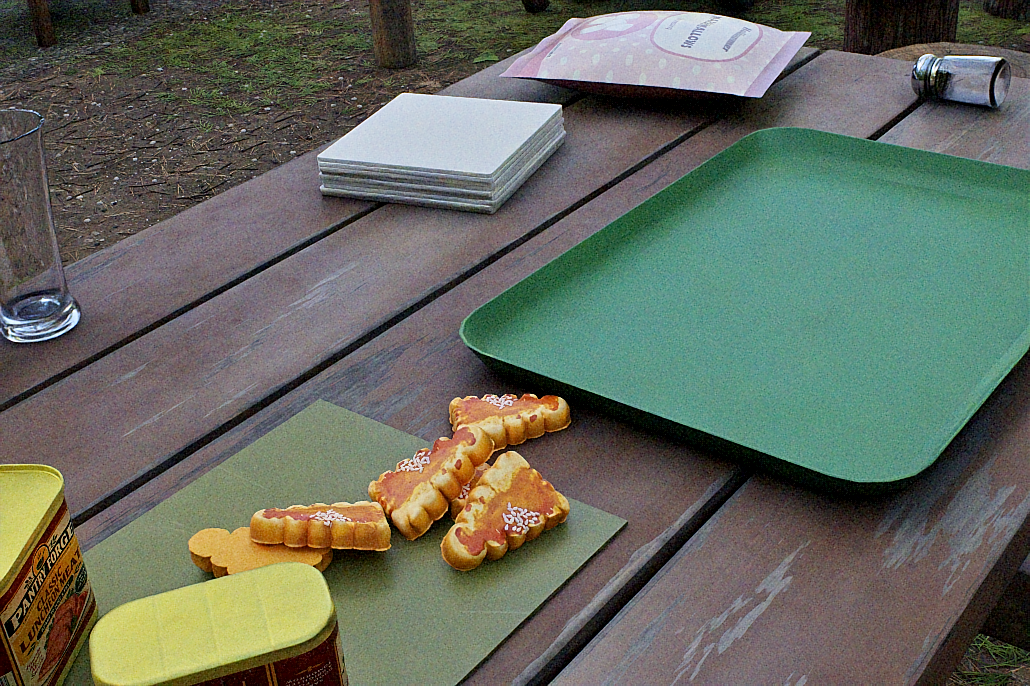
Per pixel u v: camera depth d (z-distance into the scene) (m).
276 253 1.029
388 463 0.765
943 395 0.788
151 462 0.788
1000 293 0.891
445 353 0.876
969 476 0.720
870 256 0.951
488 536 0.675
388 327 0.924
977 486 0.712
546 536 0.696
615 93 1.249
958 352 0.829
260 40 4.153
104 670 0.511
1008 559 0.677
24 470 0.641
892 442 0.750
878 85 1.264
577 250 0.948
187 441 0.805
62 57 4.134
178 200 3.065
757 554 0.676
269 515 0.678
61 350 0.916
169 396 0.852
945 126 1.162
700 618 0.637
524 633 0.637
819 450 0.748
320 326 0.921
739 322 0.881
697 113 1.232
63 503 0.626
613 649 0.623
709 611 0.641
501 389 0.832
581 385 0.826
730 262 0.958
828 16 3.955
